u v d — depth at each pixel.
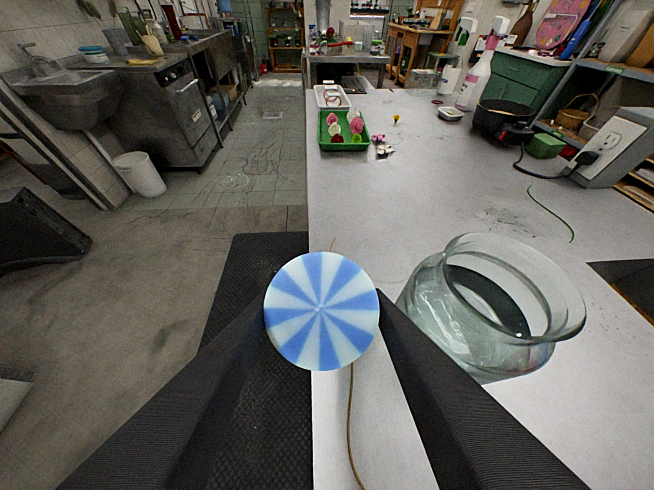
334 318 0.115
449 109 0.821
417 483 0.192
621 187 1.282
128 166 1.649
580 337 0.279
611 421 0.222
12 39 1.196
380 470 0.197
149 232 1.627
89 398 0.952
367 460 0.201
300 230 1.667
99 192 1.657
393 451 0.205
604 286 0.330
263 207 1.842
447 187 0.500
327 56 1.754
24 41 1.247
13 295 1.270
